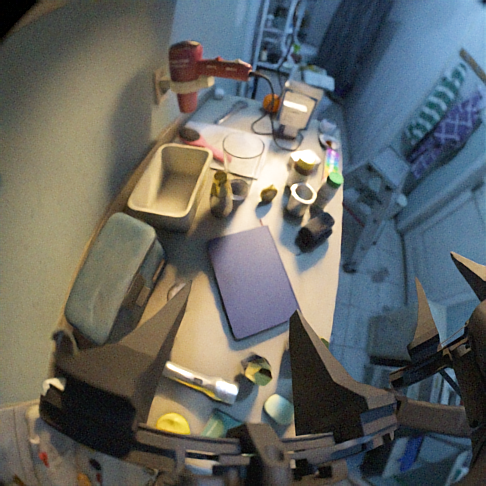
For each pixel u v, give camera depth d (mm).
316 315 425
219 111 619
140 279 295
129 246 288
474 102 507
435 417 178
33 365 181
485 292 96
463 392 71
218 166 510
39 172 160
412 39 702
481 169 742
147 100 349
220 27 411
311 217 511
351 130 2135
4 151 76
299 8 987
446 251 1154
